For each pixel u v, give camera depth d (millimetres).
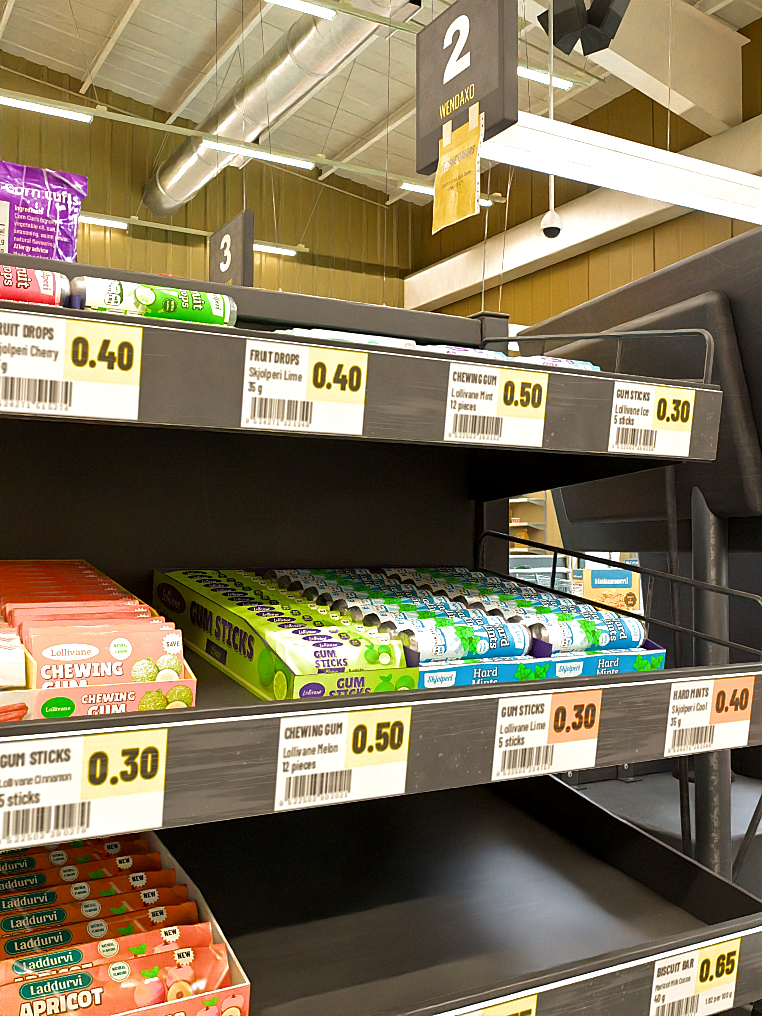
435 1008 491
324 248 13428
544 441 597
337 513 851
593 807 764
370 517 867
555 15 7384
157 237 12283
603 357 897
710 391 660
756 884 958
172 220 12386
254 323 819
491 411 576
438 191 3046
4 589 598
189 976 509
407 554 884
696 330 685
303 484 836
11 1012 467
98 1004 484
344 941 608
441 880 698
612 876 726
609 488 937
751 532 802
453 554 908
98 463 752
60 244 852
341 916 637
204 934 550
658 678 573
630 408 627
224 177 12737
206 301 584
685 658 1064
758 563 990
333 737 466
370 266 13773
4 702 467
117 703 494
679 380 698
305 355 514
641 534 945
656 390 636
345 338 637
